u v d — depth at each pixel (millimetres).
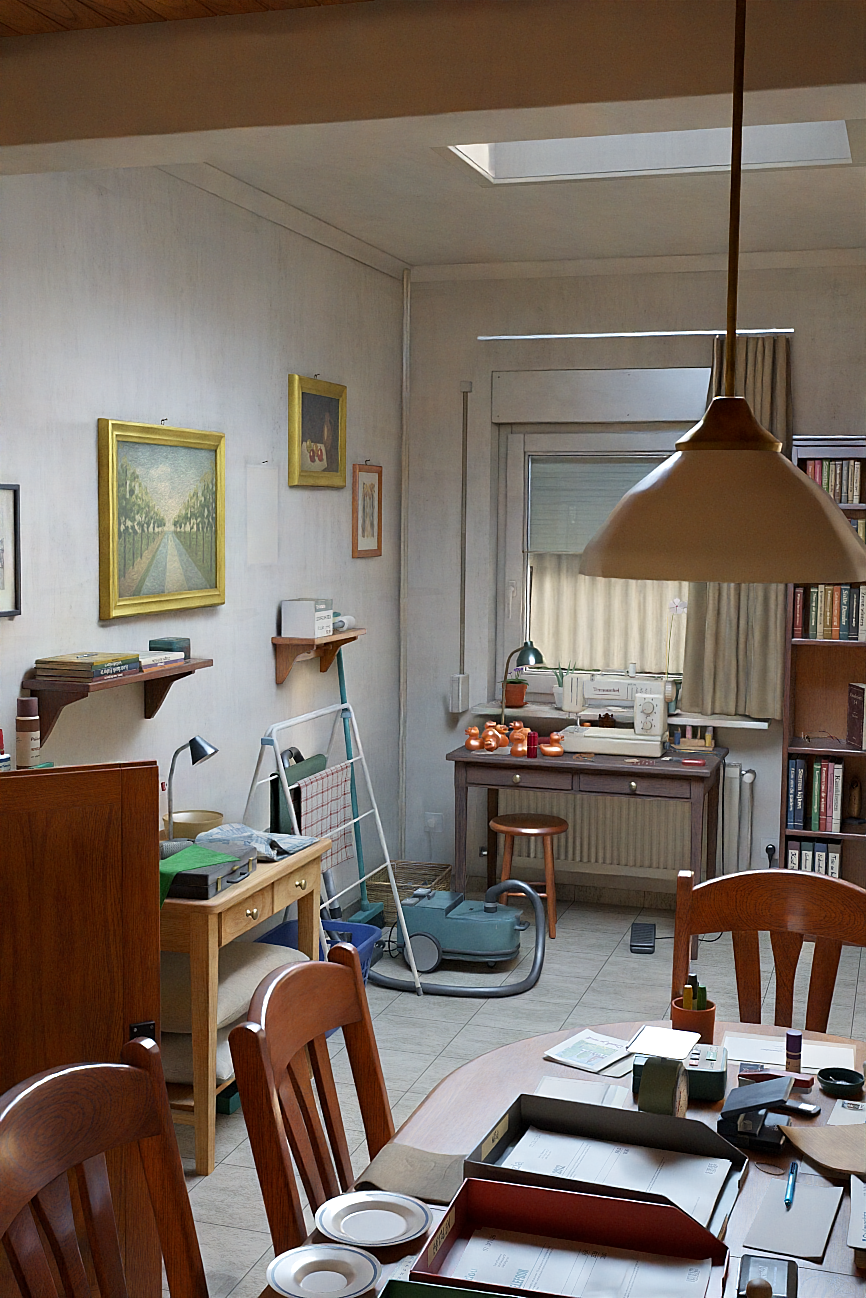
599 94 2932
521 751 5803
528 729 5969
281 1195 2123
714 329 6127
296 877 4216
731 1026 2723
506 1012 5048
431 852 6656
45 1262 1829
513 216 5335
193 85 3190
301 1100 2325
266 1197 2129
